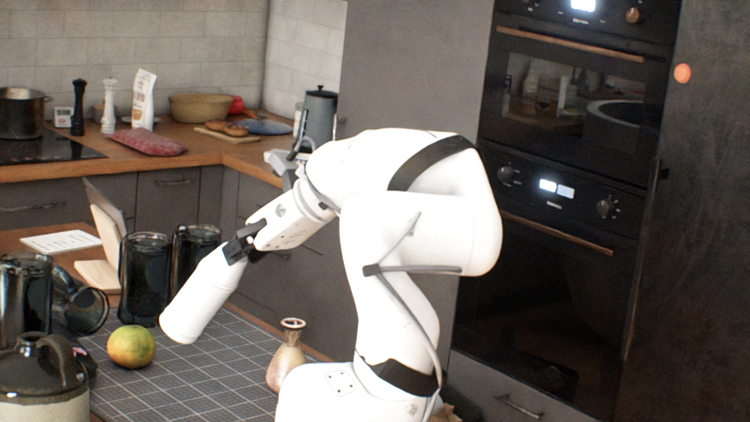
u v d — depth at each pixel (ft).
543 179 10.648
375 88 12.159
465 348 11.547
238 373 6.858
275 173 5.986
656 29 9.648
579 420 10.589
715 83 9.176
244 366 6.962
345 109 12.526
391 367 4.215
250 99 16.709
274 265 13.775
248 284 14.182
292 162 5.988
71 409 5.704
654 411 9.860
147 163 13.493
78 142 13.818
